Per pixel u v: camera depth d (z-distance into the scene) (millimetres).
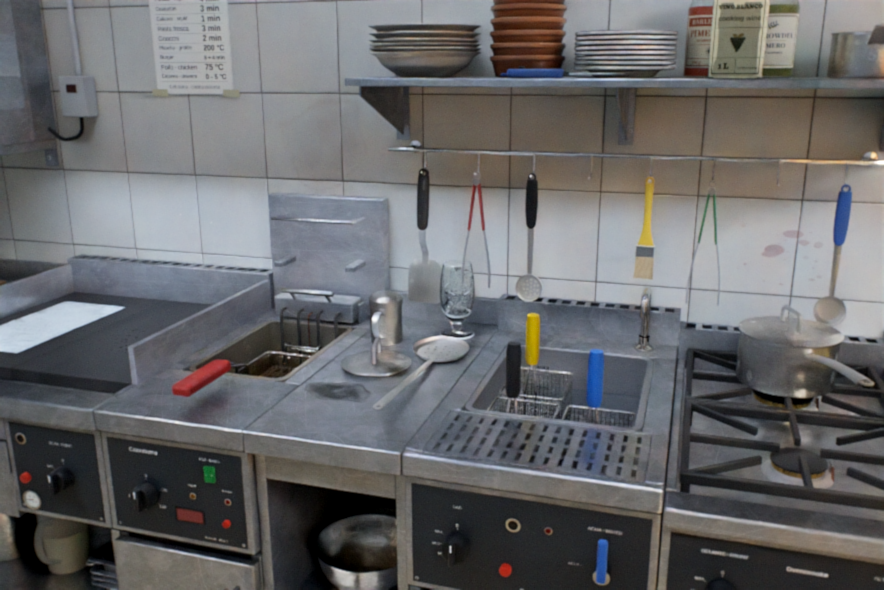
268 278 2003
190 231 2101
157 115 2039
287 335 1933
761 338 1483
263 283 1981
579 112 1734
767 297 1720
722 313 1756
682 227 1733
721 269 1732
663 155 1630
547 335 1822
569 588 1256
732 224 1701
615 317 1772
